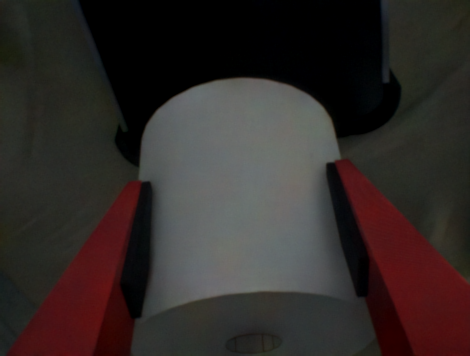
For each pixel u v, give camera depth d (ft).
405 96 0.935
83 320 0.259
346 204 0.332
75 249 1.165
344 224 0.324
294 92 0.422
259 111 0.393
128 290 0.298
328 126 0.436
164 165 0.390
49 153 0.999
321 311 0.332
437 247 1.182
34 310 1.924
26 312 1.872
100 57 0.754
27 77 0.898
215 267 0.315
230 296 0.306
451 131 0.984
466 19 0.848
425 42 0.871
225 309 0.321
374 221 0.305
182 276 0.321
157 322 0.332
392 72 0.839
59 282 0.287
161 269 0.335
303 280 0.310
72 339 0.248
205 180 0.358
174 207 0.357
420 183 1.063
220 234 0.327
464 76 0.912
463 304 0.241
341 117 0.832
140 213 0.348
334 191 0.350
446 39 0.869
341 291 0.320
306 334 0.364
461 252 1.194
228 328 0.347
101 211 1.095
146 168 0.415
